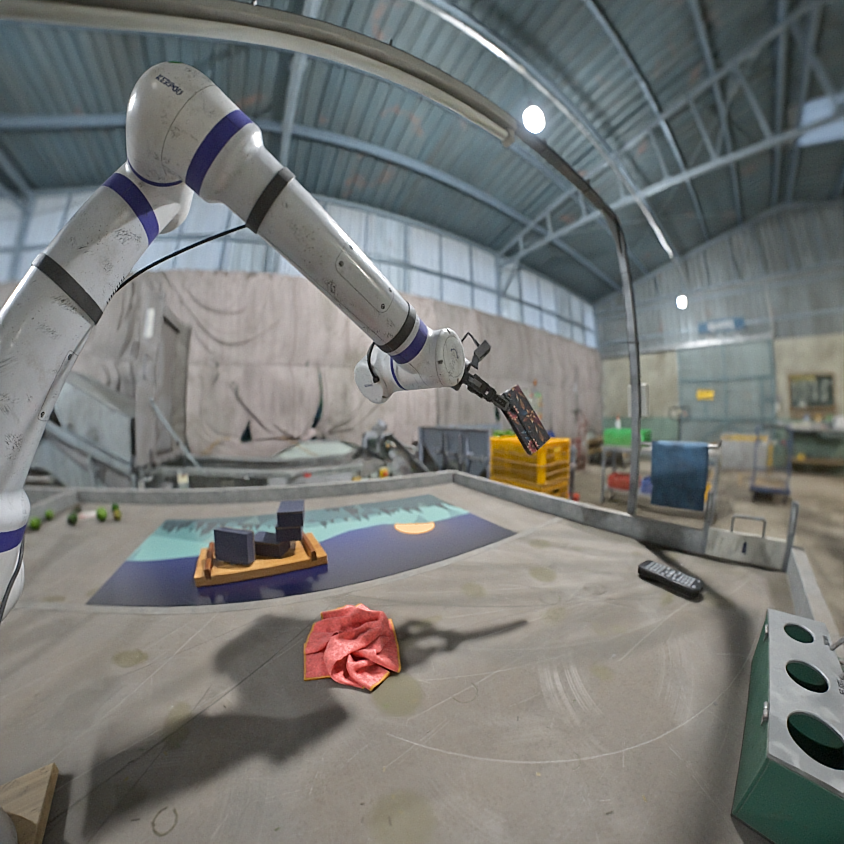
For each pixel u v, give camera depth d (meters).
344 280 0.375
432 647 0.480
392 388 0.605
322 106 2.424
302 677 0.378
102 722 0.146
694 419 5.186
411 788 0.214
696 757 0.150
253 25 0.228
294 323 3.502
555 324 6.725
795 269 2.578
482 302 5.428
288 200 0.286
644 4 1.051
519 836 0.144
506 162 3.543
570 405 6.708
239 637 0.436
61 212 1.556
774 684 0.122
